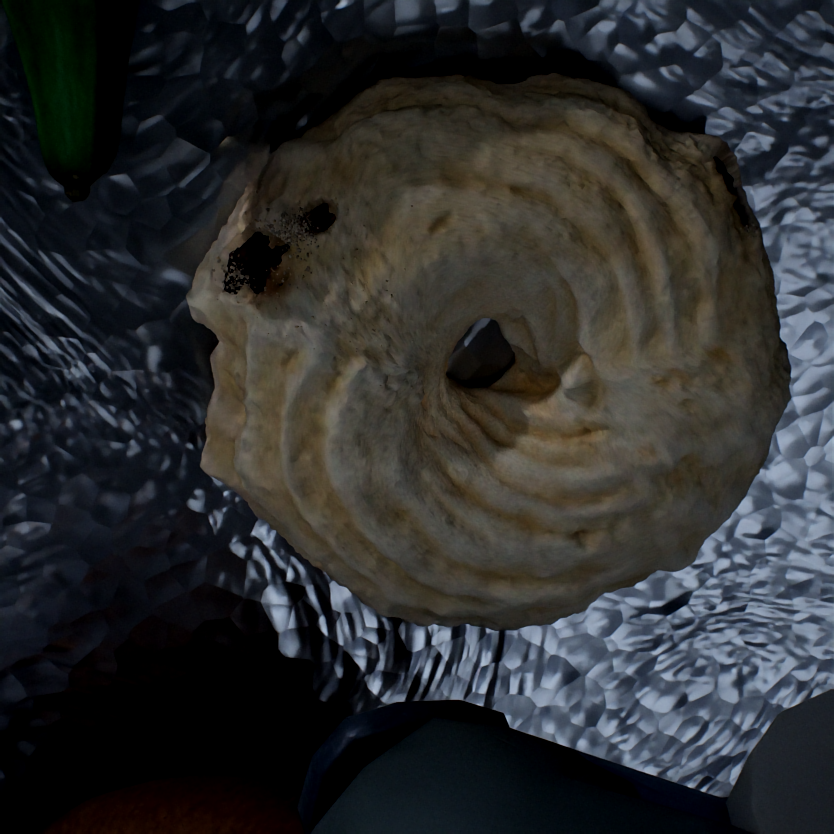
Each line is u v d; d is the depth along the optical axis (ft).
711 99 0.670
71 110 0.570
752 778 0.418
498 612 0.703
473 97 0.630
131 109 0.634
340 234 0.627
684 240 0.650
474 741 0.418
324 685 0.751
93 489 0.695
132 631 0.725
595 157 0.634
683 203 0.647
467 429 0.685
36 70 0.564
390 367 0.649
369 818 0.408
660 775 0.804
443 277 0.638
